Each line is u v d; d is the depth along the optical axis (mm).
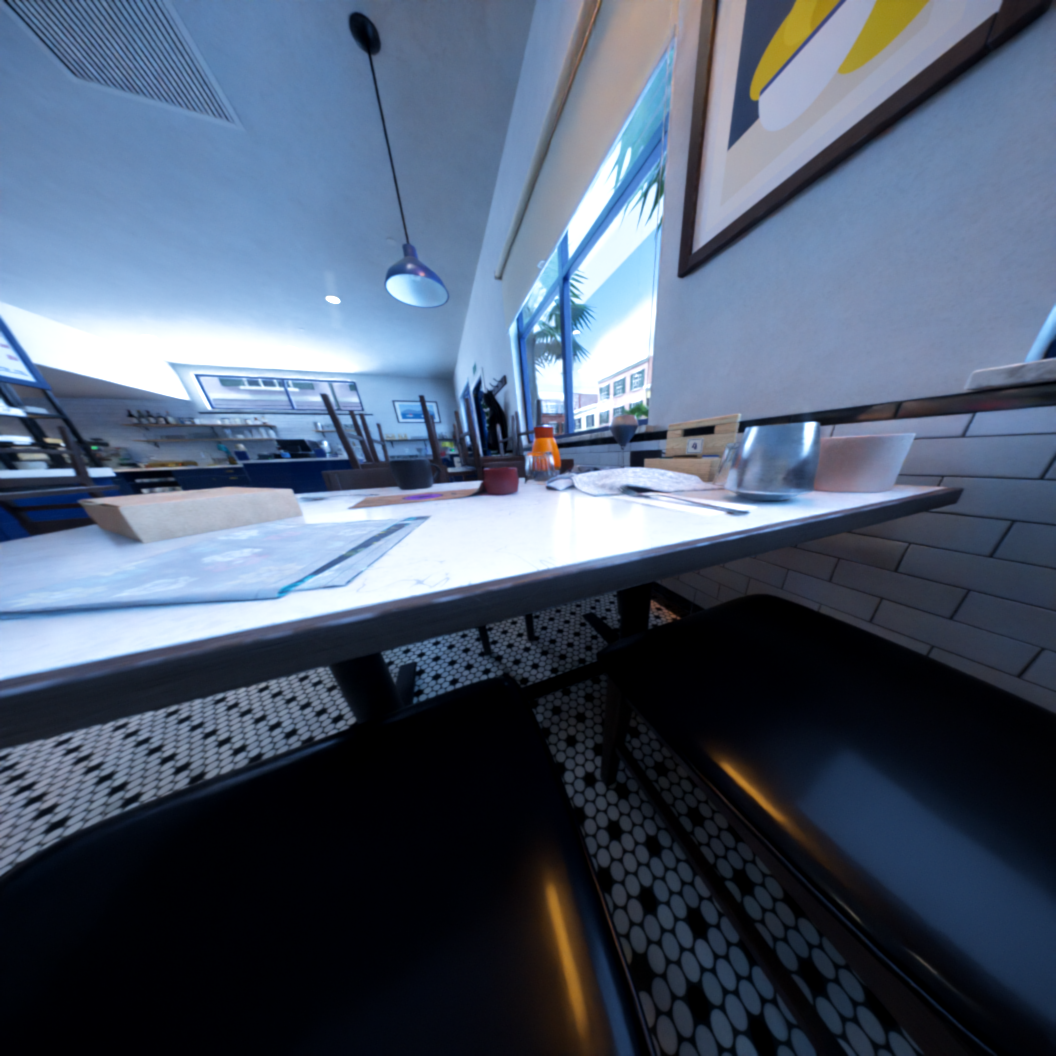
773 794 230
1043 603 376
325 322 3354
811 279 517
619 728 430
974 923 165
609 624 1016
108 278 2438
